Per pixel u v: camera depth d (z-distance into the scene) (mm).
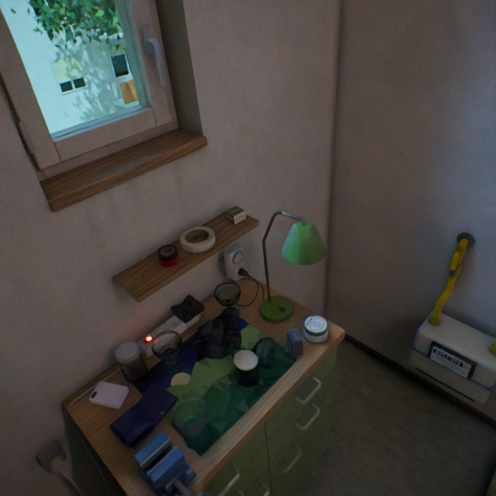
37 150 983
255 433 1158
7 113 821
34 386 1117
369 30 1429
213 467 1013
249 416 1117
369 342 2256
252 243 1615
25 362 1068
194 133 1237
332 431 1949
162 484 935
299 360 1255
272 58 1309
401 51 1385
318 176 1788
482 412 1907
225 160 1327
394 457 1824
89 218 1047
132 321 1296
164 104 1194
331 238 2072
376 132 1603
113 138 1117
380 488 1724
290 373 1220
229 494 1189
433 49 1310
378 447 1867
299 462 1575
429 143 1471
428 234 1656
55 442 1237
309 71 1469
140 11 1037
